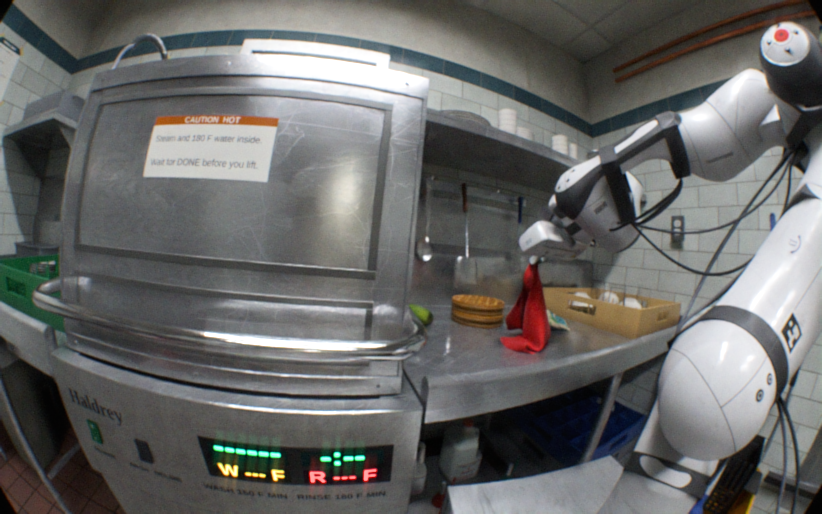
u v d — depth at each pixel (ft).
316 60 0.994
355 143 1.089
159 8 1.954
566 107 4.188
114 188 0.752
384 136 1.116
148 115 0.780
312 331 1.080
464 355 1.783
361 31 3.051
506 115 2.539
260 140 0.968
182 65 0.794
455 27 3.458
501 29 3.715
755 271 0.328
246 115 0.940
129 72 0.685
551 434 2.646
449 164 3.372
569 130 4.214
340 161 1.076
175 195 0.869
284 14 2.695
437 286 3.472
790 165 0.248
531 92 3.917
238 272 0.977
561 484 1.113
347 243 1.105
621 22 2.781
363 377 1.143
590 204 1.177
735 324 0.311
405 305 1.179
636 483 0.487
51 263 1.390
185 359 0.906
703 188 2.336
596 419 1.907
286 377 1.039
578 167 1.222
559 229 1.843
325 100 1.031
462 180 3.605
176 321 0.893
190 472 0.780
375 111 1.103
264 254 1.007
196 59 0.815
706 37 1.573
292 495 0.940
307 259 1.061
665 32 2.280
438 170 3.496
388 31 3.161
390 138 1.131
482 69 3.620
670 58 2.349
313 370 1.086
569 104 4.215
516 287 3.850
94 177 0.698
